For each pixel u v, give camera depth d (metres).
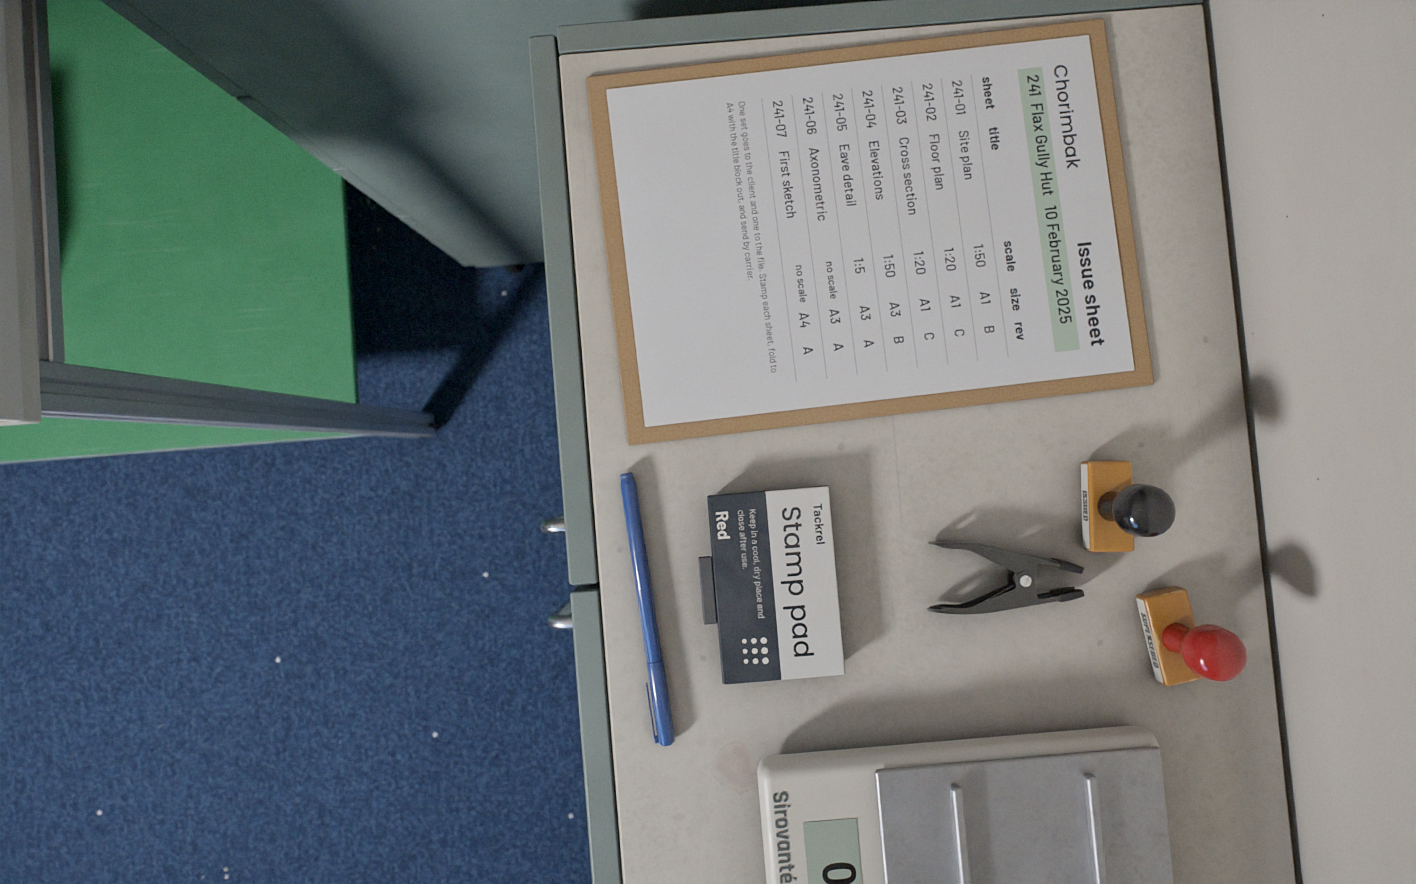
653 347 0.511
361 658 1.399
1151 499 0.447
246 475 1.409
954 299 0.513
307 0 0.577
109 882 1.385
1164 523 0.447
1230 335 0.516
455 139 0.837
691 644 0.509
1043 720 0.508
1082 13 0.525
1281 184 0.475
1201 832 0.506
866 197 0.515
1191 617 0.494
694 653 0.508
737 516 0.496
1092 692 0.508
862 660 0.509
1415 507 0.402
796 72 0.517
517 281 1.422
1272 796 0.506
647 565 0.504
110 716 1.394
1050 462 0.513
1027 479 0.513
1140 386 0.515
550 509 1.408
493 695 1.397
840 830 0.475
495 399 1.414
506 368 1.416
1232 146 0.516
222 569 1.403
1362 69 0.411
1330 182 0.438
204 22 0.594
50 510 1.406
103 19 1.202
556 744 1.395
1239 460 0.513
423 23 0.619
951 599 0.510
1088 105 0.517
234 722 1.395
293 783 1.391
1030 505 0.512
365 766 1.393
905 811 0.470
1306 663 0.488
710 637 0.509
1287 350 0.482
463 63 0.684
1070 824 0.470
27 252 0.574
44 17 0.619
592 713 0.510
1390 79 0.395
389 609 1.402
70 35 1.201
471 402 1.414
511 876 1.387
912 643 0.509
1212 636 0.448
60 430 1.181
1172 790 0.506
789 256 0.513
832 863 0.474
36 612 1.400
